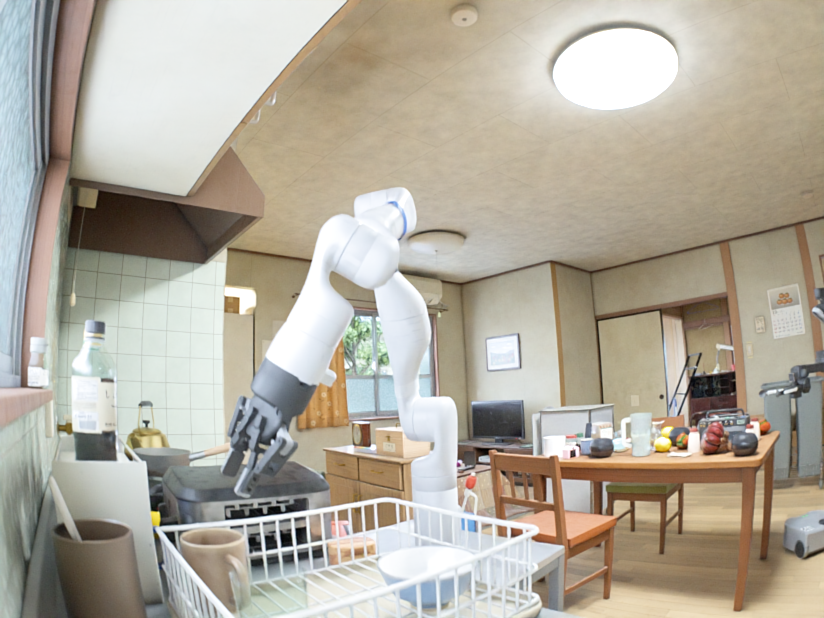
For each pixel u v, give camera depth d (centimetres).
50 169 79.6
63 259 126.9
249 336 419.9
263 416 54.3
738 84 182.4
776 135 224.4
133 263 160.8
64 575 32.0
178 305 171.3
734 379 654.9
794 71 162.4
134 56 61.7
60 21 44.7
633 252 489.9
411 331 89.2
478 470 380.0
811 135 216.9
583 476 210.2
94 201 128.4
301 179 290.4
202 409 170.7
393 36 166.1
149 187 111.1
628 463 188.9
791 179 283.0
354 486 266.8
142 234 163.7
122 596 34.5
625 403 522.2
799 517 186.0
